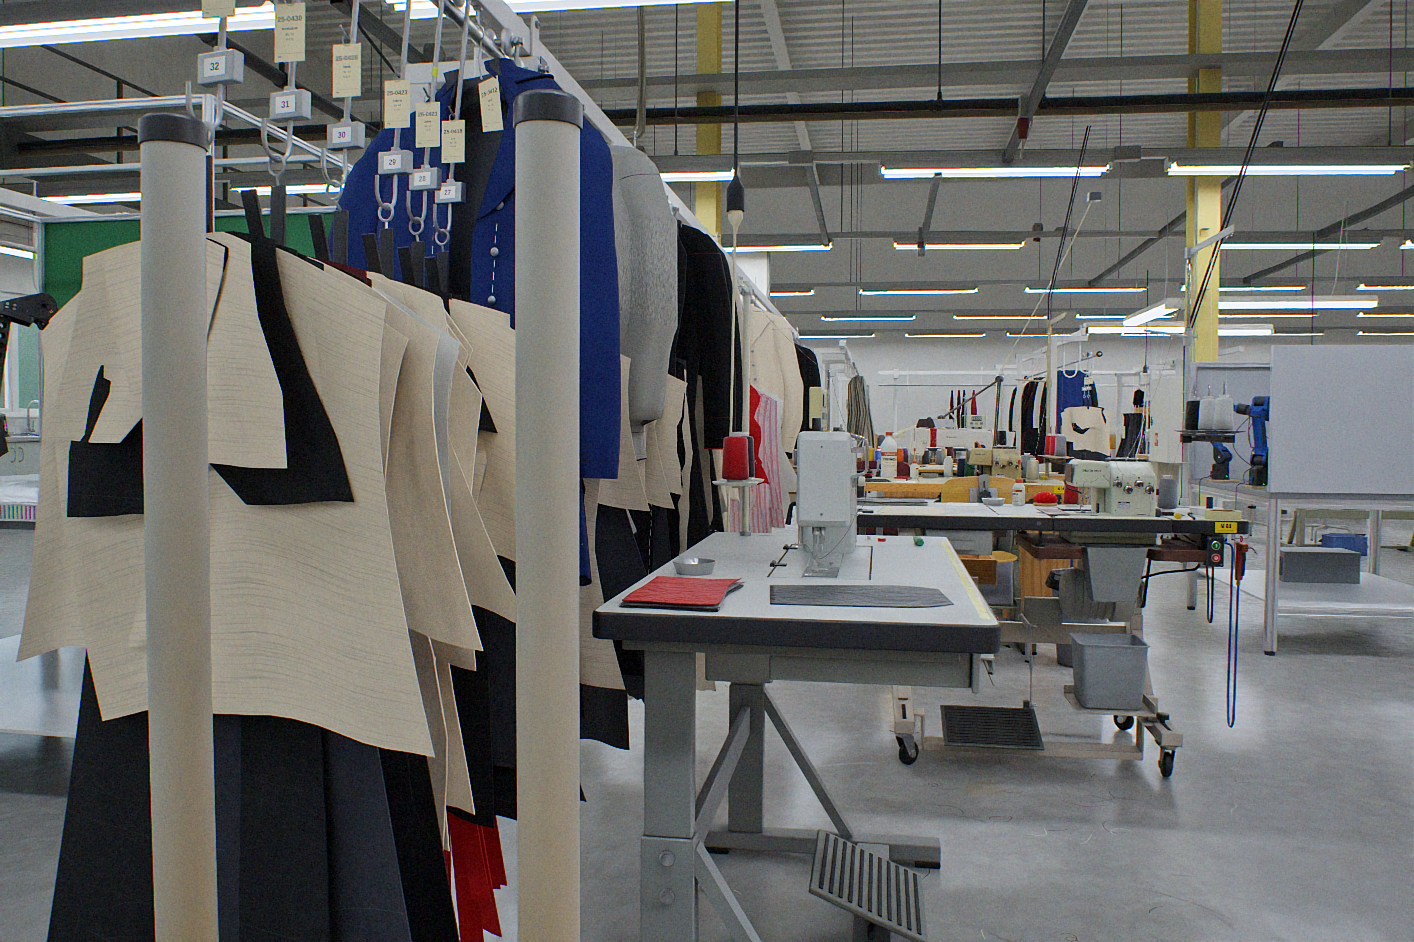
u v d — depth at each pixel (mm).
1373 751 3346
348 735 1065
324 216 3848
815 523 1926
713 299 2993
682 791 1584
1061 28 5011
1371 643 5040
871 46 15181
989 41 14925
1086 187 21347
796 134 19861
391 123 1536
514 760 1515
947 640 1429
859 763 3244
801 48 15289
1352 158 6998
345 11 4740
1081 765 3224
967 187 21734
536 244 396
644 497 2050
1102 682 3131
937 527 3166
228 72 1124
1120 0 13397
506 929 2156
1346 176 20524
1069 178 21394
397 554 1199
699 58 8337
